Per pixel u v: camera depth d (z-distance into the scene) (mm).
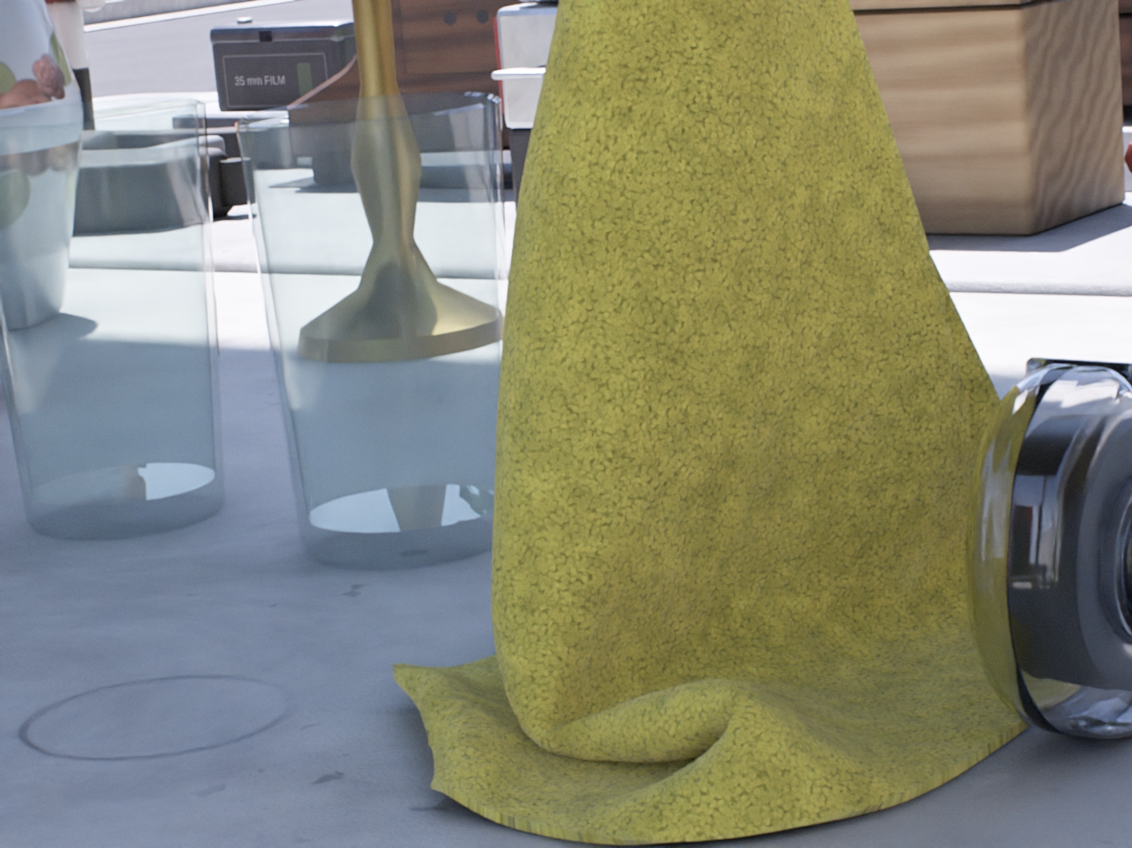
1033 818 556
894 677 643
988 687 631
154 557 821
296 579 783
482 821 580
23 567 822
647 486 610
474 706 620
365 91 1112
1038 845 541
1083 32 1299
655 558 617
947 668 647
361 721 652
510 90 1445
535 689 604
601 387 604
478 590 756
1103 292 1145
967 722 608
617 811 563
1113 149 1331
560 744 599
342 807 595
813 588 656
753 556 641
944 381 650
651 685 627
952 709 618
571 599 606
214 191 1562
